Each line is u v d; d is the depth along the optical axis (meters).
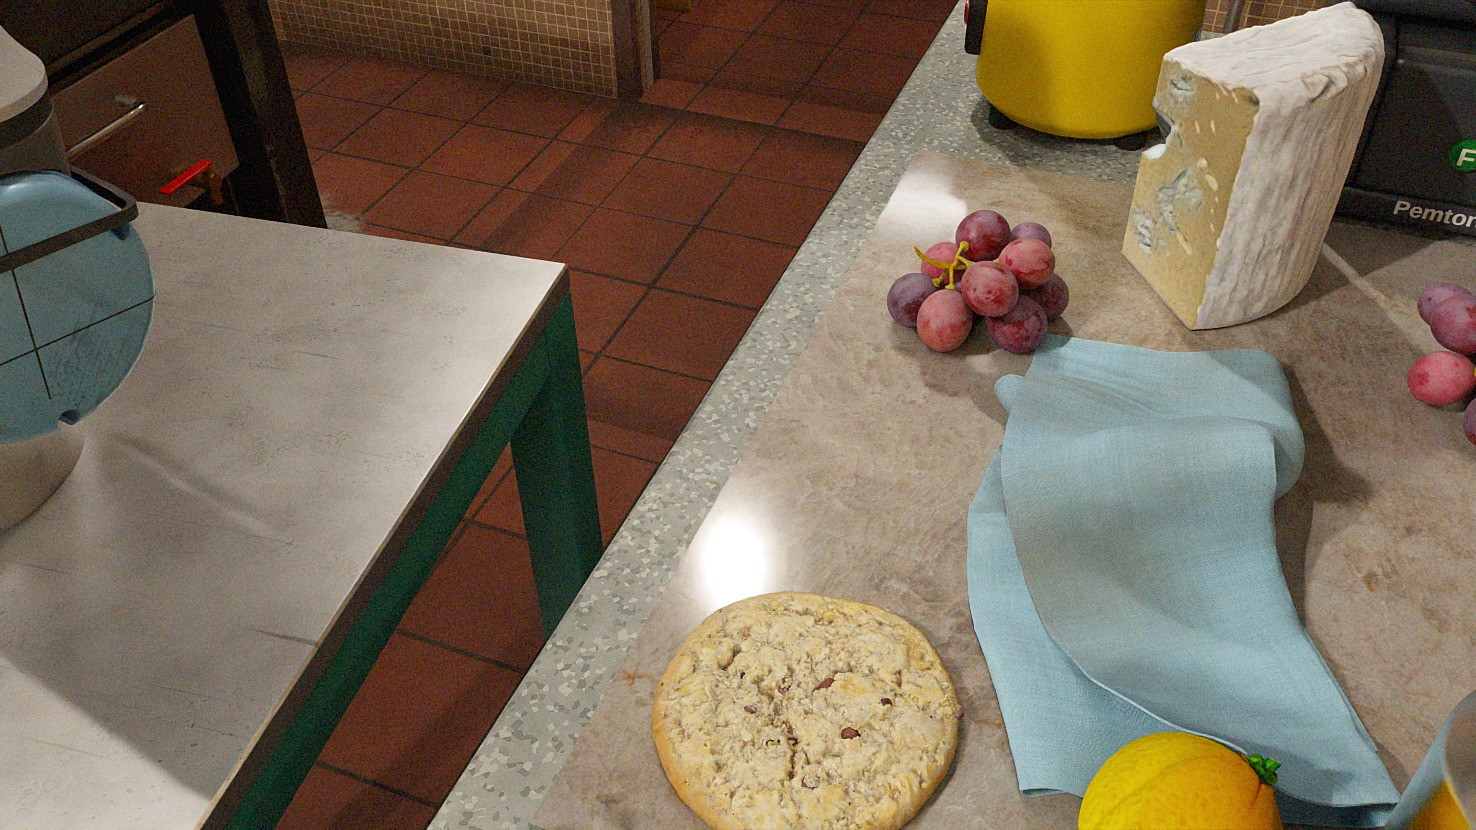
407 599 0.575
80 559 0.536
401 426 0.597
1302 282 0.599
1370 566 0.481
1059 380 0.538
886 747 0.410
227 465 0.578
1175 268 0.594
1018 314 0.564
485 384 0.619
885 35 2.924
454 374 0.626
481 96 2.725
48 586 0.525
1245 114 0.521
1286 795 0.405
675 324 2.104
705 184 2.438
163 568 0.531
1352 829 0.398
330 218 2.365
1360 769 0.396
